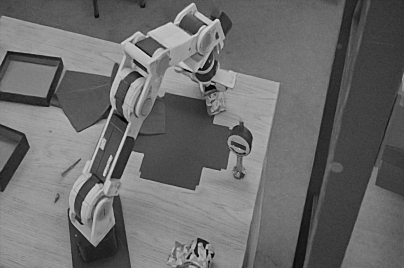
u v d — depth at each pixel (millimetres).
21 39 1516
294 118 2160
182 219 1186
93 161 1053
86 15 2528
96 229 1049
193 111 1358
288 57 2351
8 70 1447
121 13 2532
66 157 1285
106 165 1038
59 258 1139
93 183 1036
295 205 1936
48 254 1145
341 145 573
